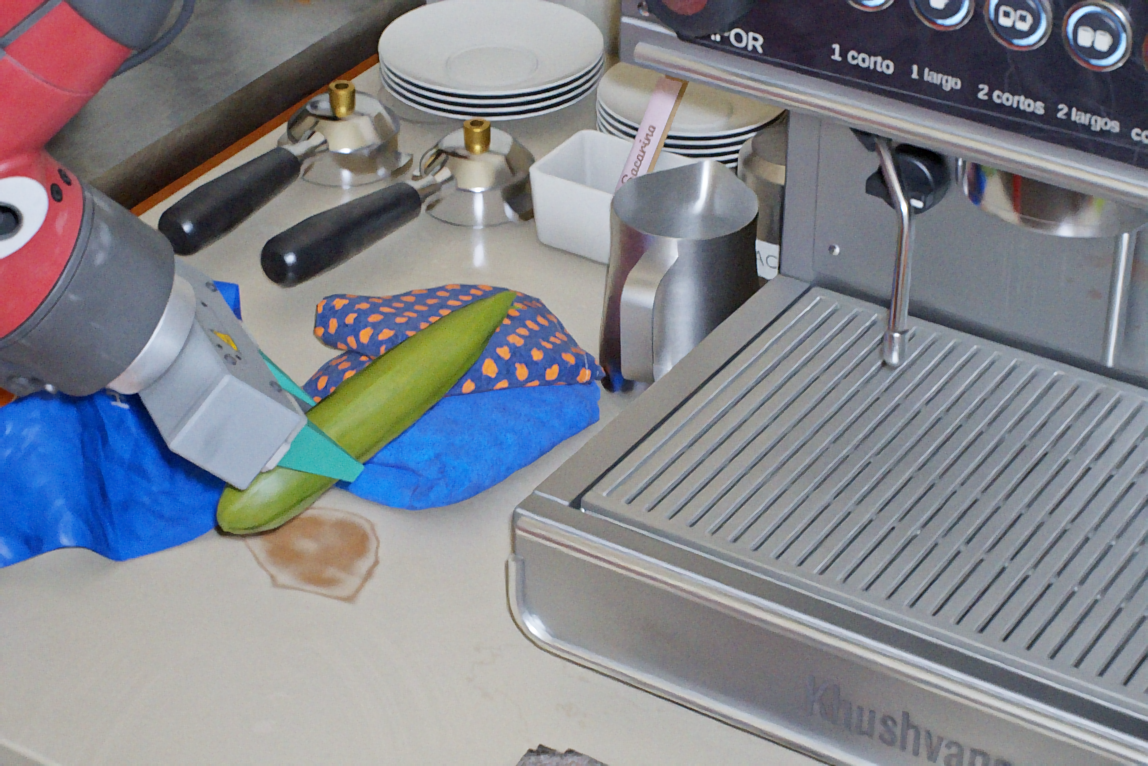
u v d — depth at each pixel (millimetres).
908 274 1238
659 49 1201
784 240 1421
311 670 1330
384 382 1279
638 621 1248
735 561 1227
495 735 1290
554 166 1662
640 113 1739
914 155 1338
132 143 1720
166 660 1336
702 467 1282
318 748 1282
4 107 1076
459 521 1431
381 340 1455
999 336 1376
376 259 1652
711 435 1304
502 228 1684
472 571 1396
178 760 1275
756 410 1378
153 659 1336
